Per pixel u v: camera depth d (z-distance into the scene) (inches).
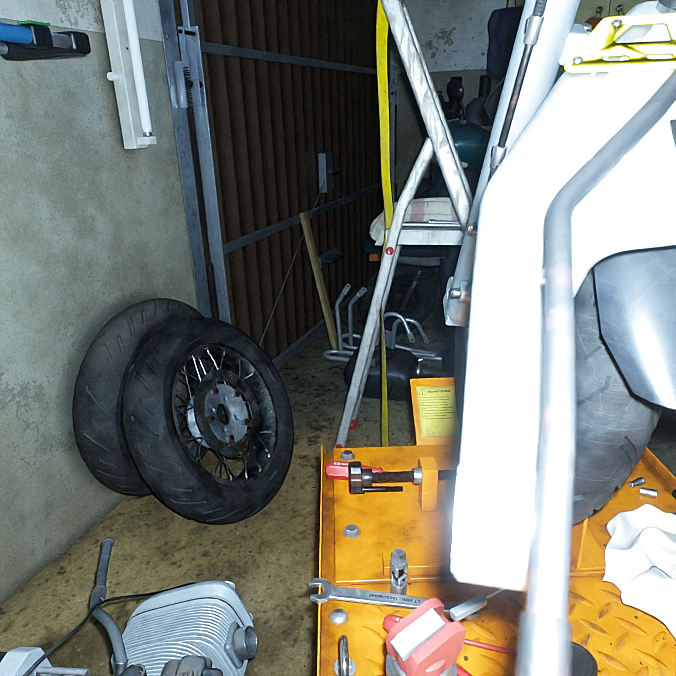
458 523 11.11
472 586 30.46
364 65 134.35
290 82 100.84
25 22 39.98
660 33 20.12
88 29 59.41
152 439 57.47
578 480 23.86
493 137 25.74
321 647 27.29
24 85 53.42
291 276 110.04
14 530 57.95
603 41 19.73
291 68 101.51
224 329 70.44
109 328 63.54
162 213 73.48
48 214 57.47
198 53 72.51
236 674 40.09
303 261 115.24
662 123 17.24
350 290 142.82
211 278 80.74
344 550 32.86
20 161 53.92
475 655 26.63
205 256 83.70
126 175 66.84
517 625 28.04
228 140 85.42
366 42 133.88
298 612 55.51
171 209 75.05
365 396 95.49
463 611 20.71
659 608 26.23
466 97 147.01
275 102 97.60
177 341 63.28
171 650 38.07
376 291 62.82
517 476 11.50
